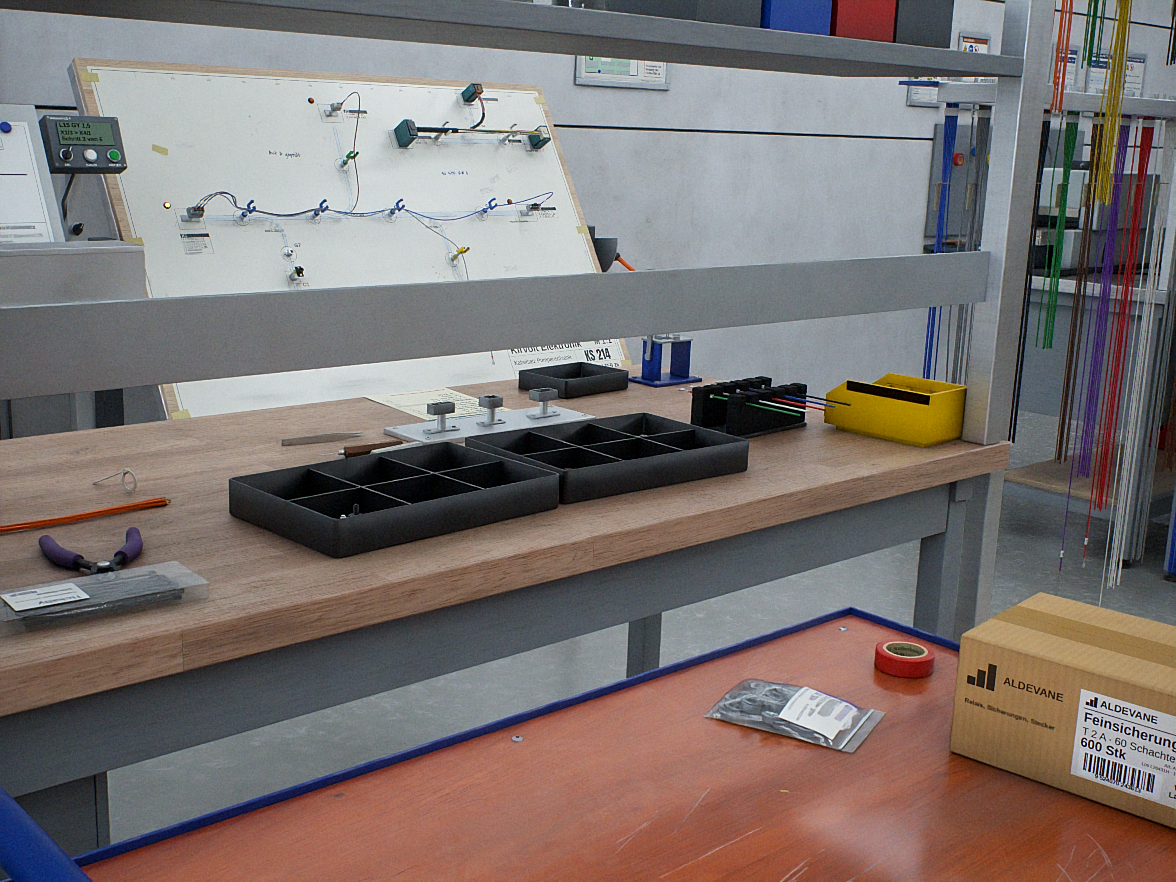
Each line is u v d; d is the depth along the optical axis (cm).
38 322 104.5
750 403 191.1
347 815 105.0
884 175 604.2
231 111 361.4
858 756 118.2
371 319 124.3
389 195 384.4
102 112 338.3
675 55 160.3
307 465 152.9
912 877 99.2
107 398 337.8
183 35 382.3
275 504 139.8
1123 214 459.5
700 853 101.4
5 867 67.1
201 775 276.9
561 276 138.3
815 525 176.6
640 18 135.7
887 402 193.6
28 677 106.4
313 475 152.3
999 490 205.2
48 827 119.6
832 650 142.3
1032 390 455.7
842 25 165.3
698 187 528.6
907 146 611.2
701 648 354.6
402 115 396.9
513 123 423.2
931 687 133.6
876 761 117.4
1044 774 113.9
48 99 361.4
